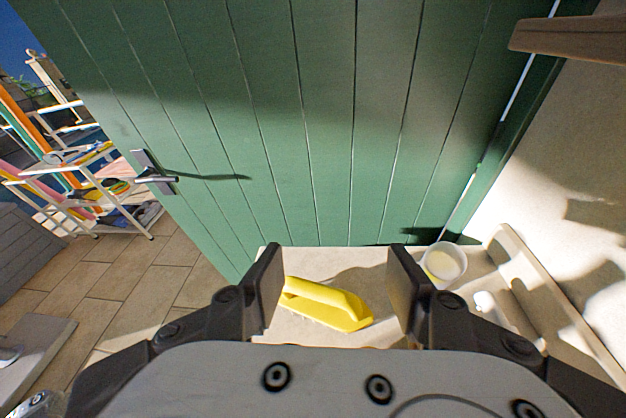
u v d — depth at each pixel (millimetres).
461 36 277
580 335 213
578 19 88
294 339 304
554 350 243
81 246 1702
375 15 269
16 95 4827
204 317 71
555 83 254
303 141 418
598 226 213
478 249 394
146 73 335
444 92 333
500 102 335
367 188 496
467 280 348
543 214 285
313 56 311
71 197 1492
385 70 318
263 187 514
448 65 305
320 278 379
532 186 303
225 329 59
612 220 199
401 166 445
